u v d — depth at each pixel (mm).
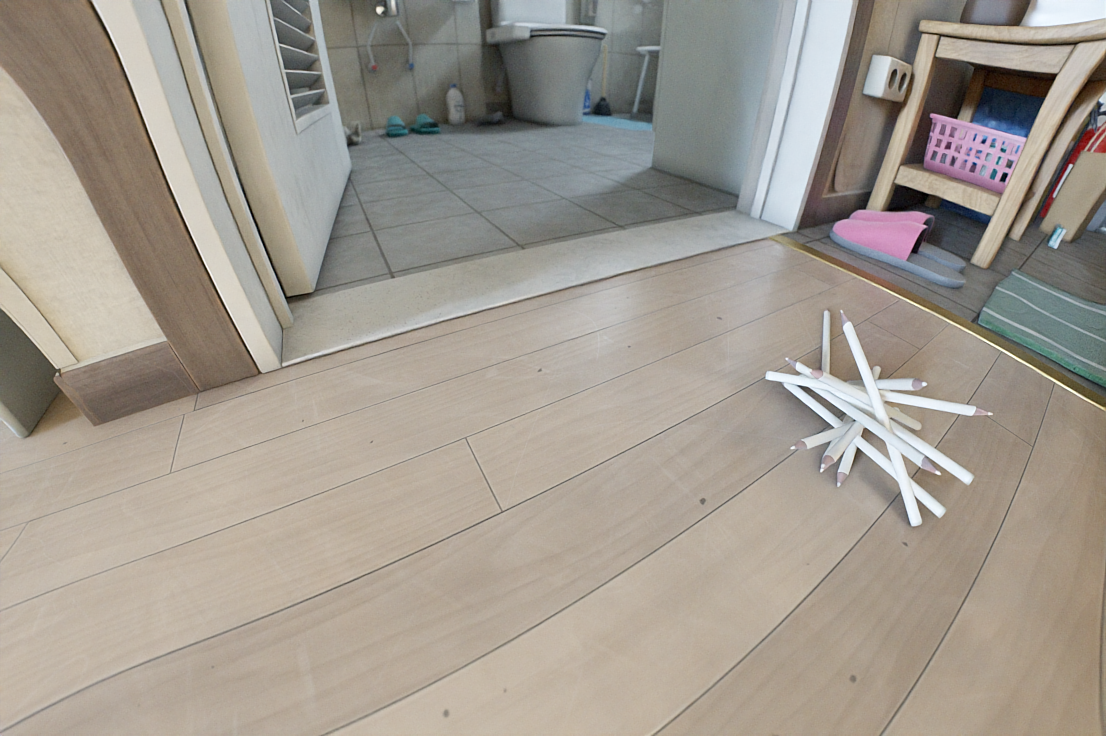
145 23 196
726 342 423
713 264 590
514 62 1944
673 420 329
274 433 302
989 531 235
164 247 265
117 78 197
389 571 222
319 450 291
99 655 161
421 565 226
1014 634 177
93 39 181
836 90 581
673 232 684
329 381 356
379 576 219
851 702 164
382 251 595
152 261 264
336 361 381
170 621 181
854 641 189
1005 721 147
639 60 2558
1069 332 463
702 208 817
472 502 263
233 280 306
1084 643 170
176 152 239
